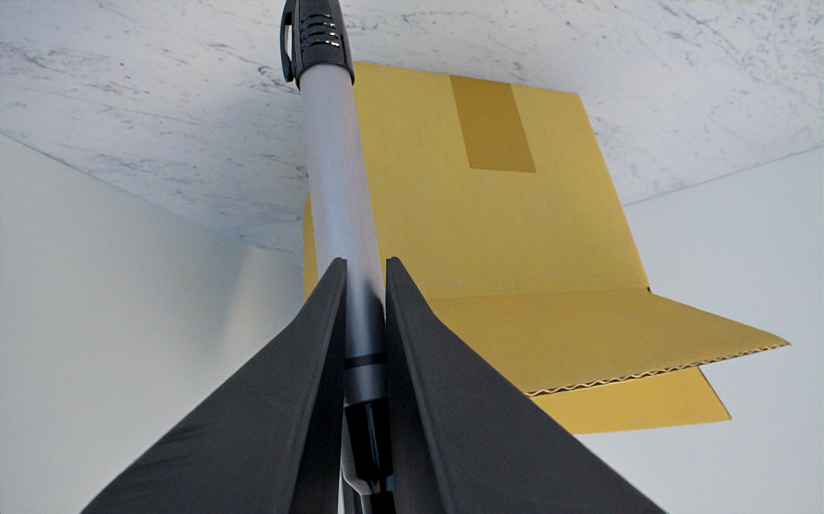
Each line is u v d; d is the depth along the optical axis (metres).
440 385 0.059
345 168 0.117
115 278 0.362
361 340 0.097
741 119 0.433
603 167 0.329
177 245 0.436
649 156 0.477
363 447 0.088
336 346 0.079
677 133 0.441
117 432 0.319
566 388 0.148
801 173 0.514
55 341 0.299
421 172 0.271
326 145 0.119
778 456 0.418
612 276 0.281
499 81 0.337
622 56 0.330
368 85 0.291
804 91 0.401
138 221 0.401
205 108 0.319
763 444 0.429
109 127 0.319
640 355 0.172
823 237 0.479
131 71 0.277
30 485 0.245
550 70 0.334
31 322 0.287
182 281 0.429
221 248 0.492
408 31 0.283
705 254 0.527
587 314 0.224
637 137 0.438
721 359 0.178
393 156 0.270
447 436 0.050
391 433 0.087
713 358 0.174
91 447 0.296
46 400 0.279
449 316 0.208
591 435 0.501
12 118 0.292
